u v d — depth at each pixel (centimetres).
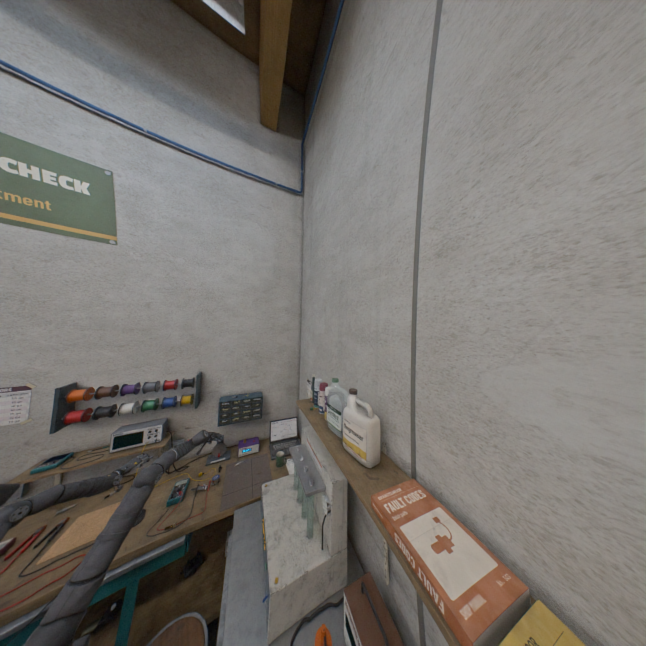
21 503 97.3
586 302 43.8
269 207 220.5
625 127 42.7
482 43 66.0
